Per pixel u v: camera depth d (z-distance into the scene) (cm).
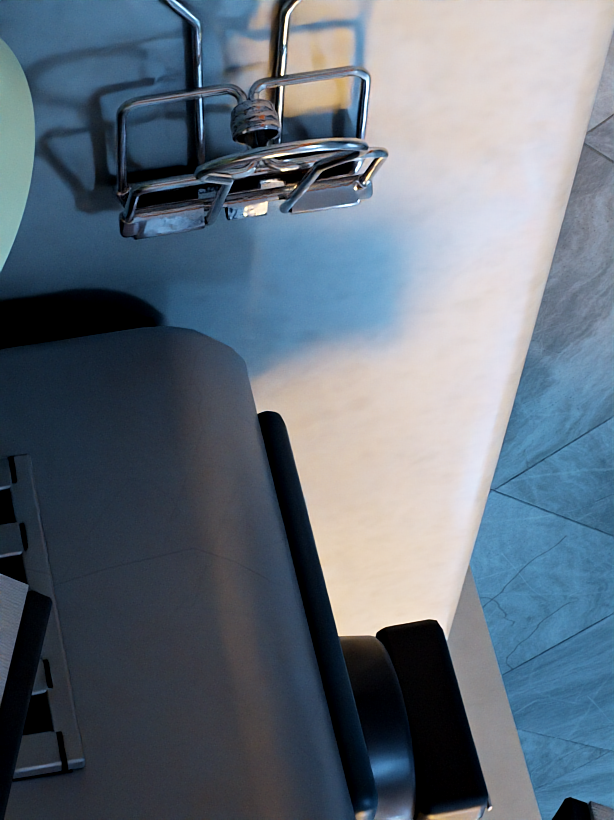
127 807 28.4
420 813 36.1
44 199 31.5
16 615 14.2
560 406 226.6
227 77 30.1
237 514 31.2
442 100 31.6
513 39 30.7
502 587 263.7
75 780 28.6
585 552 260.4
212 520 30.9
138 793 28.5
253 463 32.1
